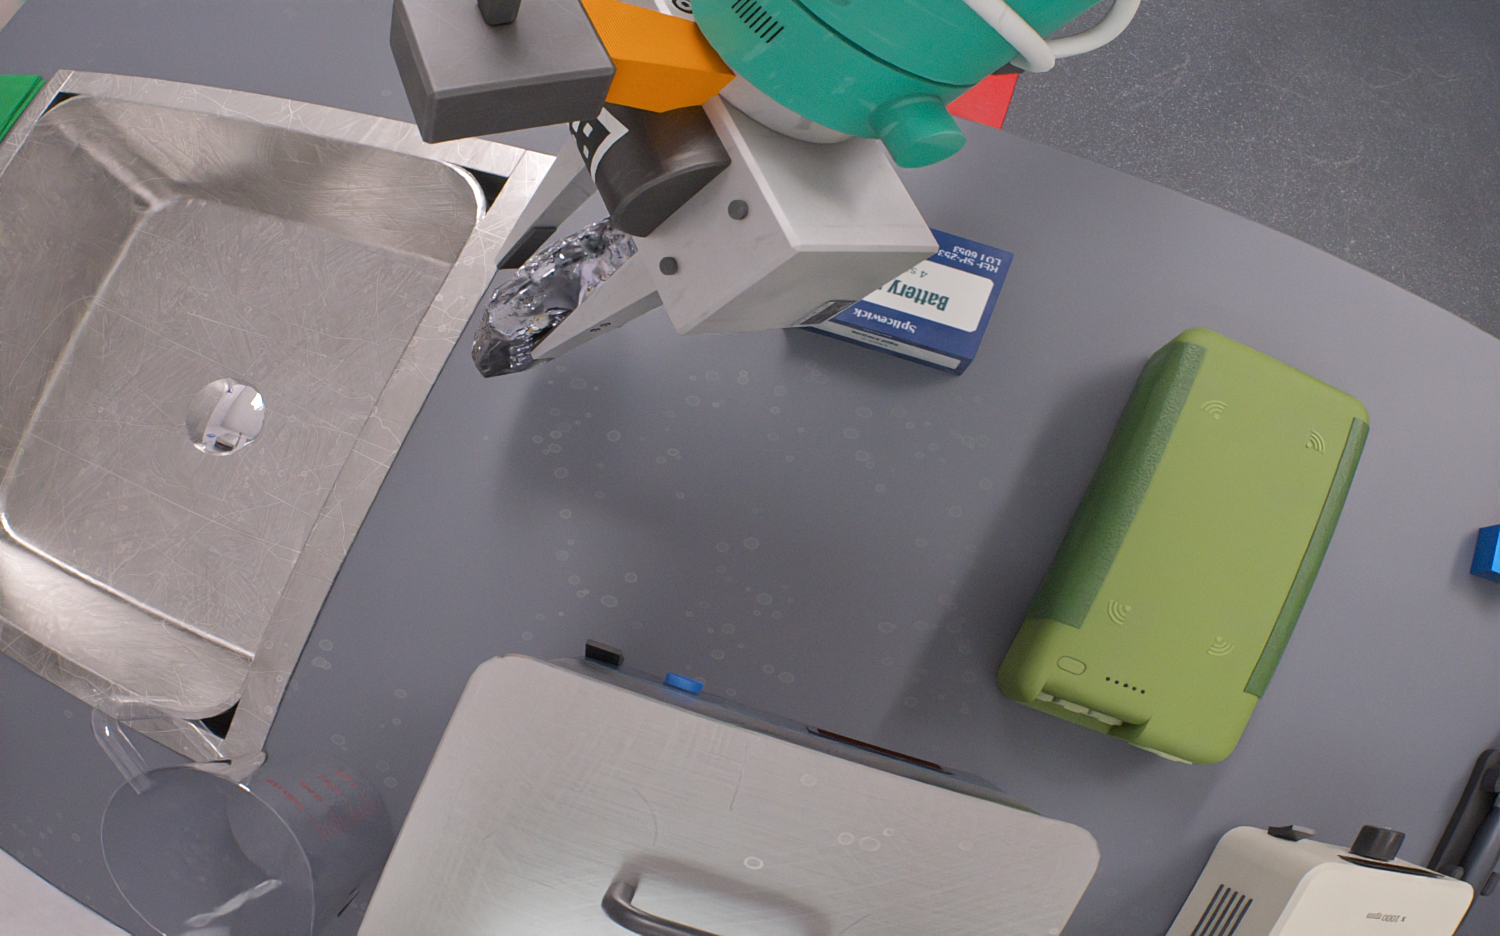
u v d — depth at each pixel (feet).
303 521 2.058
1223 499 1.324
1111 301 1.548
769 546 1.492
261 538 2.054
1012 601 1.470
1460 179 4.733
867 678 1.455
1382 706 1.422
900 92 0.797
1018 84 4.832
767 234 0.853
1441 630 1.440
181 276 2.167
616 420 1.529
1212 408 1.347
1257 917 1.138
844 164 0.919
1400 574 1.459
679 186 0.879
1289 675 1.438
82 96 1.675
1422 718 1.414
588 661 1.309
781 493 1.505
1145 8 4.929
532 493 1.512
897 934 0.961
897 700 1.449
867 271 0.943
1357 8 4.968
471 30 0.708
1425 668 1.429
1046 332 1.540
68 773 1.443
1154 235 1.567
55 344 2.098
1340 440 1.335
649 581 1.486
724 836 0.985
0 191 1.676
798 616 1.473
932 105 0.802
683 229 0.927
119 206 2.098
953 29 0.722
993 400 1.523
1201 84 4.831
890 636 1.465
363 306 2.139
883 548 1.488
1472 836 1.330
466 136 0.753
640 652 1.469
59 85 1.687
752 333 1.548
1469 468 1.487
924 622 1.468
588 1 0.761
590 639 1.353
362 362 2.116
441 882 0.979
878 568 1.483
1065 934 1.376
